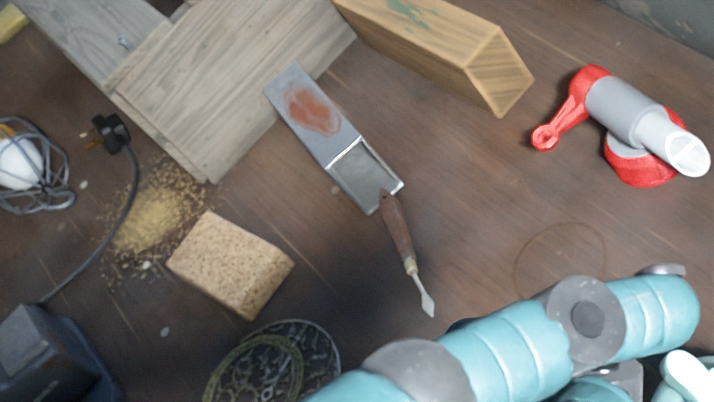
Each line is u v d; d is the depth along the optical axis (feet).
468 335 0.682
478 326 0.688
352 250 3.247
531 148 3.113
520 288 2.880
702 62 2.975
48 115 4.472
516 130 3.177
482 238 3.030
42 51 4.770
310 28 3.648
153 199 3.843
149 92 3.448
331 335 3.115
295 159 3.585
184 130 3.568
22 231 4.132
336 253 3.273
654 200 2.819
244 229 3.529
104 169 4.082
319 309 3.189
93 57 3.467
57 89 4.544
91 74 3.420
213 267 3.357
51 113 4.469
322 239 3.332
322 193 3.438
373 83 3.592
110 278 3.731
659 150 2.653
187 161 3.621
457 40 3.141
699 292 2.620
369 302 3.110
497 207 3.062
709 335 2.549
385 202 3.221
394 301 3.067
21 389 3.280
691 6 2.826
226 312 3.371
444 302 2.979
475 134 3.249
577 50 3.224
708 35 2.884
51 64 4.674
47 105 4.517
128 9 3.516
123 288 3.670
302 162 3.560
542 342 0.687
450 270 3.026
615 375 0.767
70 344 3.420
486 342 0.680
